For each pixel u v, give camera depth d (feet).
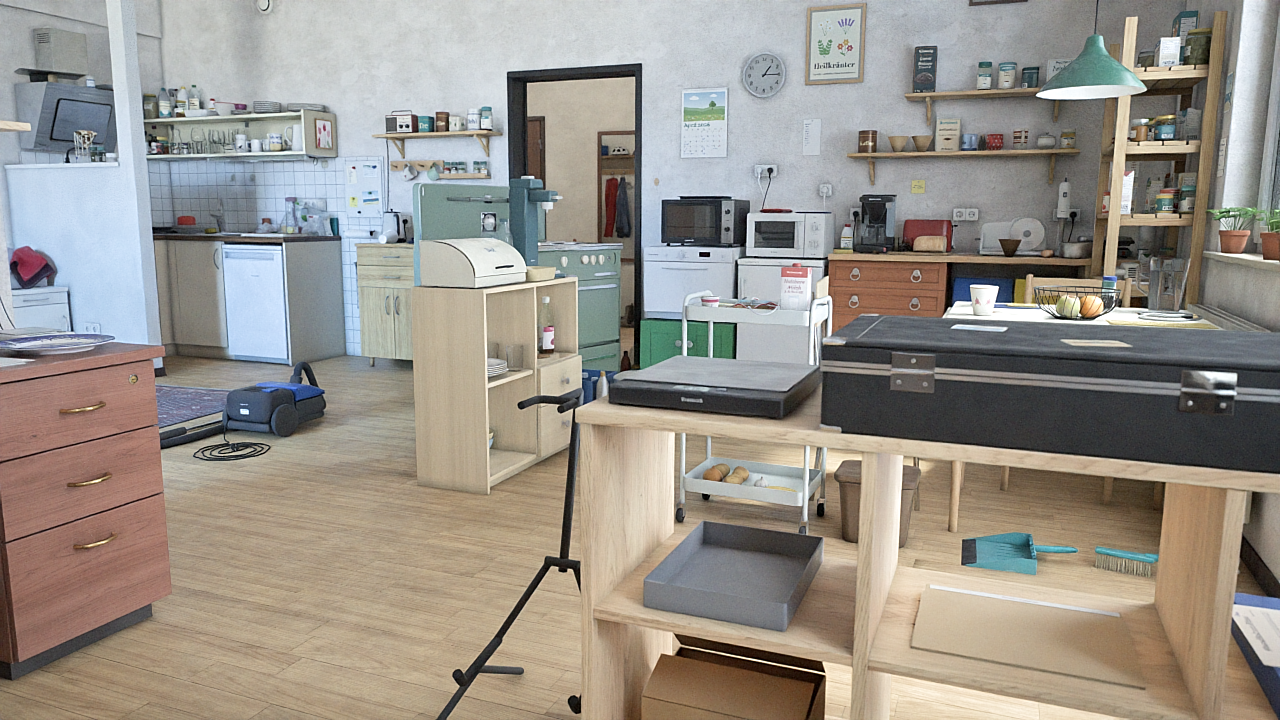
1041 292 12.358
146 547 7.547
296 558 9.205
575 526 10.208
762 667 5.740
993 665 4.386
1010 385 3.978
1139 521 10.499
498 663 7.072
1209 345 4.144
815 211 17.680
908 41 16.592
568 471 6.291
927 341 4.219
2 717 6.271
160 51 23.474
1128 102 12.128
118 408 7.223
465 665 7.038
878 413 4.216
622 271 29.686
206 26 22.802
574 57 19.137
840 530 10.133
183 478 11.965
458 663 7.068
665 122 18.580
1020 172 16.196
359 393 17.745
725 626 4.786
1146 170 15.448
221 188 23.351
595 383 13.688
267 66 22.254
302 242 20.905
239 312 21.148
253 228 23.135
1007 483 11.647
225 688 6.673
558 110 29.728
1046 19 15.693
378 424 15.123
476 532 9.995
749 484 10.545
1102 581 8.750
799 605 5.051
